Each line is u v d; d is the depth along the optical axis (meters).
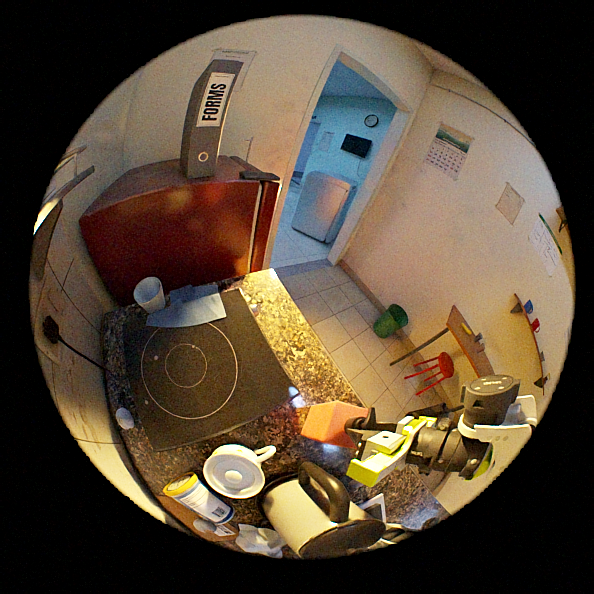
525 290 0.460
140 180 0.257
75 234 0.117
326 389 0.359
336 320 1.612
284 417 0.291
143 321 0.258
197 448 0.183
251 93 0.403
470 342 0.837
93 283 0.222
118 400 0.154
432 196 1.052
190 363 0.253
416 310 1.475
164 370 0.222
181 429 0.165
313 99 0.540
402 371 1.398
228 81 0.137
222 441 0.215
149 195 0.228
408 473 0.195
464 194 0.794
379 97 1.587
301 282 1.815
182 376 0.231
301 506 0.089
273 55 0.211
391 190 1.364
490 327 0.802
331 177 1.838
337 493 0.083
